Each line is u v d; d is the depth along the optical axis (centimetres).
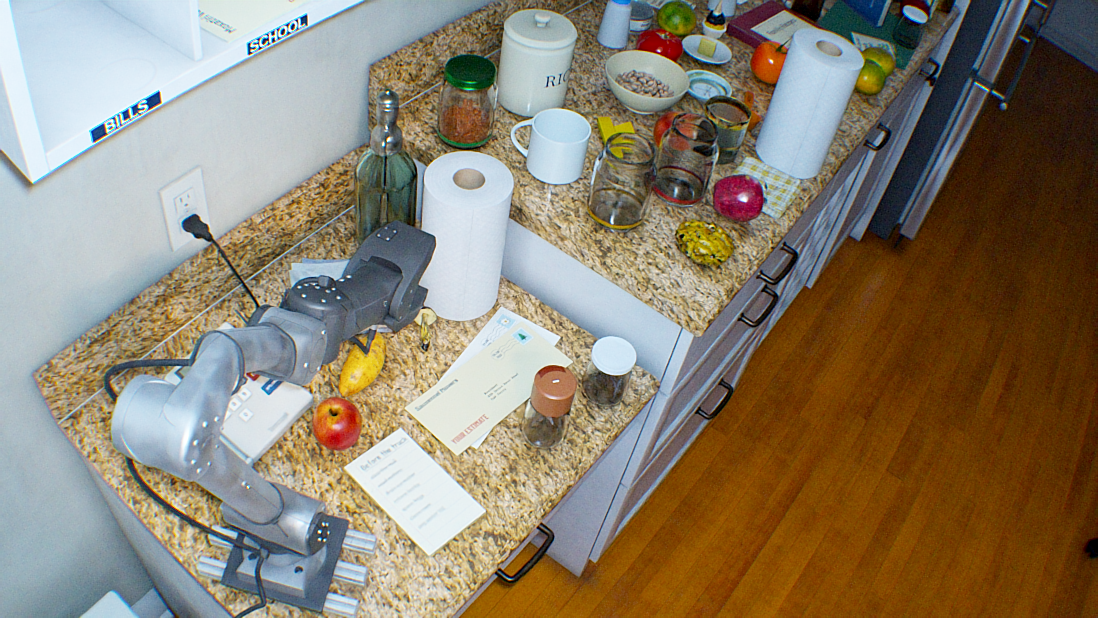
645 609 186.9
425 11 137.8
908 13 180.1
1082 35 408.6
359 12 124.7
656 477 187.7
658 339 130.0
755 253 131.1
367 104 139.8
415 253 105.7
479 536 111.9
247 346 71.7
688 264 127.6
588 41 164.8
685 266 127.2
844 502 211.2
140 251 113.9
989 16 210.0
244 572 98.1
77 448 111.9
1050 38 430.7
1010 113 358.8
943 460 223.3
